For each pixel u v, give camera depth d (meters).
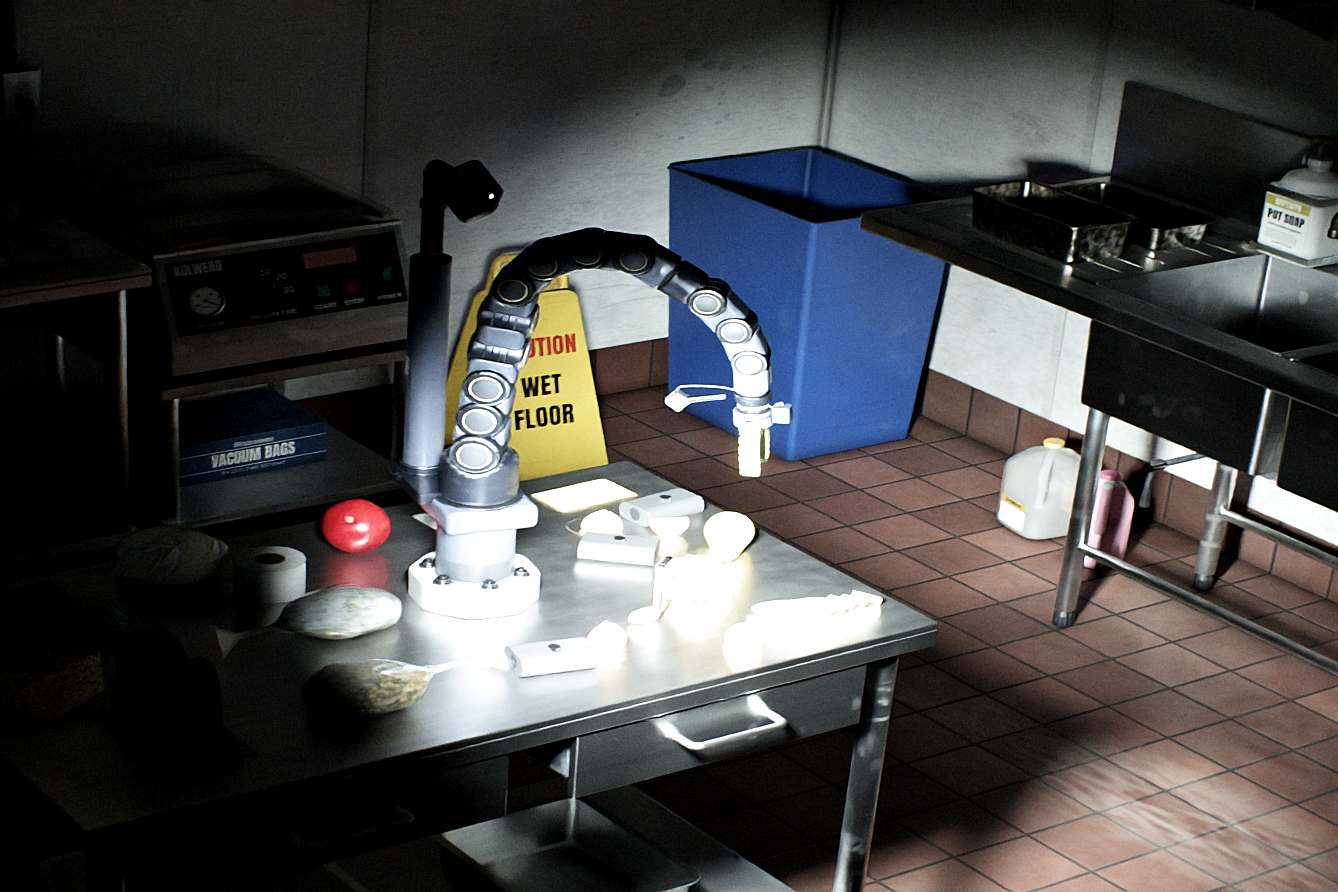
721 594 3.831
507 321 3.563
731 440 6.532
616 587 3.855
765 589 3.875
